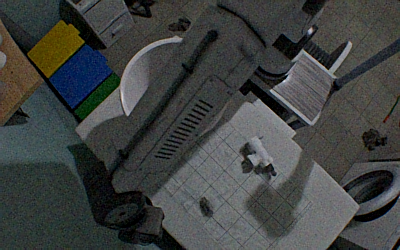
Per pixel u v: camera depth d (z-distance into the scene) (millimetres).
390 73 1715
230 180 743
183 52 233
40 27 1375
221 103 263
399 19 1814
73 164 791
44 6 1281
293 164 753
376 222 977
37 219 431
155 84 250
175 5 1801
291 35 499
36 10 1254
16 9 1125
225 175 746
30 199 460
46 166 626
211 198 734
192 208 728
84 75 1249
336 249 1494
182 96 222
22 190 459
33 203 459
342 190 739
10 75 573
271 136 768
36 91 1048
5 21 1026
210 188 739
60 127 965
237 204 731
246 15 198
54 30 1300
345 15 1801
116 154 267
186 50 231
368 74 1711
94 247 517
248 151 759
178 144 271
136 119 258
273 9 197
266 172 747
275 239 712
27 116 757
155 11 1792
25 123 710
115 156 268
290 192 737
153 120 239
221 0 202
